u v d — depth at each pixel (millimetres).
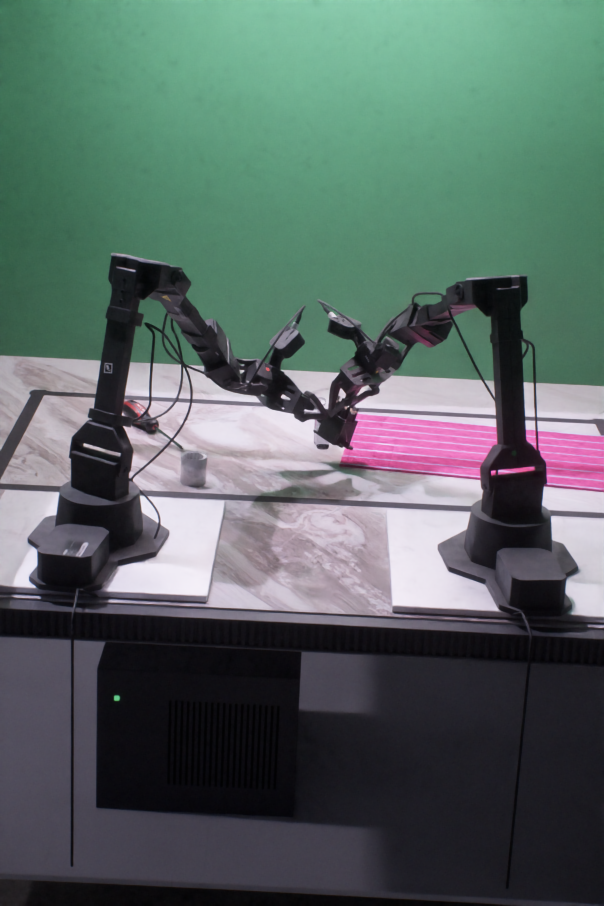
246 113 3215
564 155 3232
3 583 2306
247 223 3290
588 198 3261
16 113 3224
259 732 2642
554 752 2940
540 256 3303
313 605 2311
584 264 3307
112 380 2400
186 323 2538
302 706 3053
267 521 2601
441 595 2337
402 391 3294
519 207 3269
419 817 2715
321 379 3346
